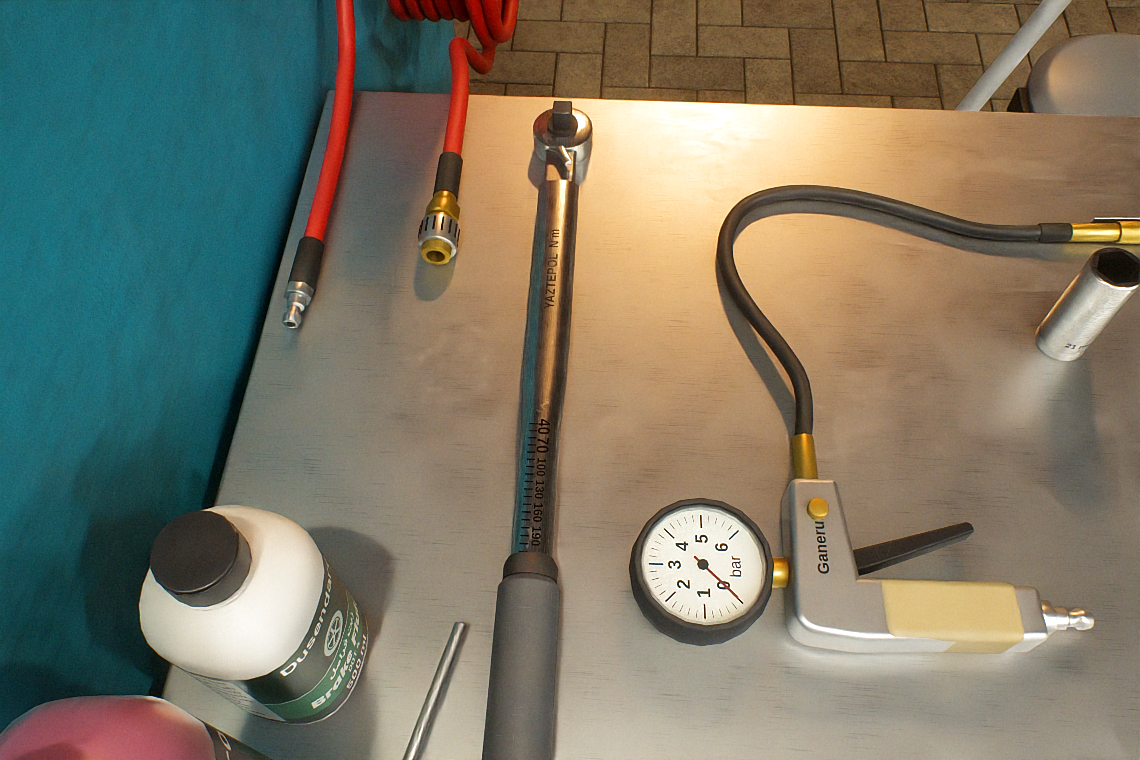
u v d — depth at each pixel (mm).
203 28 529
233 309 589
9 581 380
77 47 409
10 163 369
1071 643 493
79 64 412
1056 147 668
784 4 2104
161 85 485
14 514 382
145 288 478
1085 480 539
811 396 549
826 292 609
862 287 610
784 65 2005
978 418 560
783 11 2092
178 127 505
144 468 486
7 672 382
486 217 646
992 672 486
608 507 536
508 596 480
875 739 471
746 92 1970
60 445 411
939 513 531
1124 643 492
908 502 534
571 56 2032
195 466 546
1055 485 538
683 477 545
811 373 578
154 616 377
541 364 560
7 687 382
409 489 545
